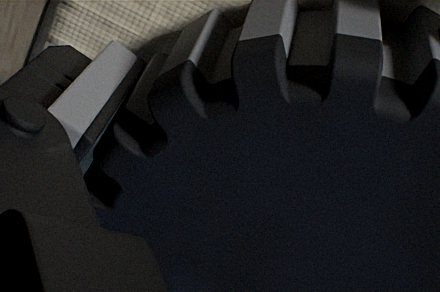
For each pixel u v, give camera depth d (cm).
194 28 10.4
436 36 9.4
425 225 9.1
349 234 9.3
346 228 9.3
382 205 9.0
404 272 9.5
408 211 9.0
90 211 7.0
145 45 11.9
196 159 9.1
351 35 8.7
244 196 9.3
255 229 9.6
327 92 8.3
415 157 8.6
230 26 11.0
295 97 8.5
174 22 11.6
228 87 9.0
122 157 9.3
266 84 8.4
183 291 10.4
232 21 11.3
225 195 9.3
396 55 9.6
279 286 10.0
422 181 8.8
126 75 10.4
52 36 12.2
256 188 9.2
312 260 9.7
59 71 10.2
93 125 8.6
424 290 9.6
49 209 6.6
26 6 12.0
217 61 9.9
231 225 9.6
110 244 5.8
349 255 9.5
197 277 10.2
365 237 9.3
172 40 11.7
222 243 9.8
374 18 9.2
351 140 8.6
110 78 10.0
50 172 7.1
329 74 8.3
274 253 9.7
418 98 8.5
